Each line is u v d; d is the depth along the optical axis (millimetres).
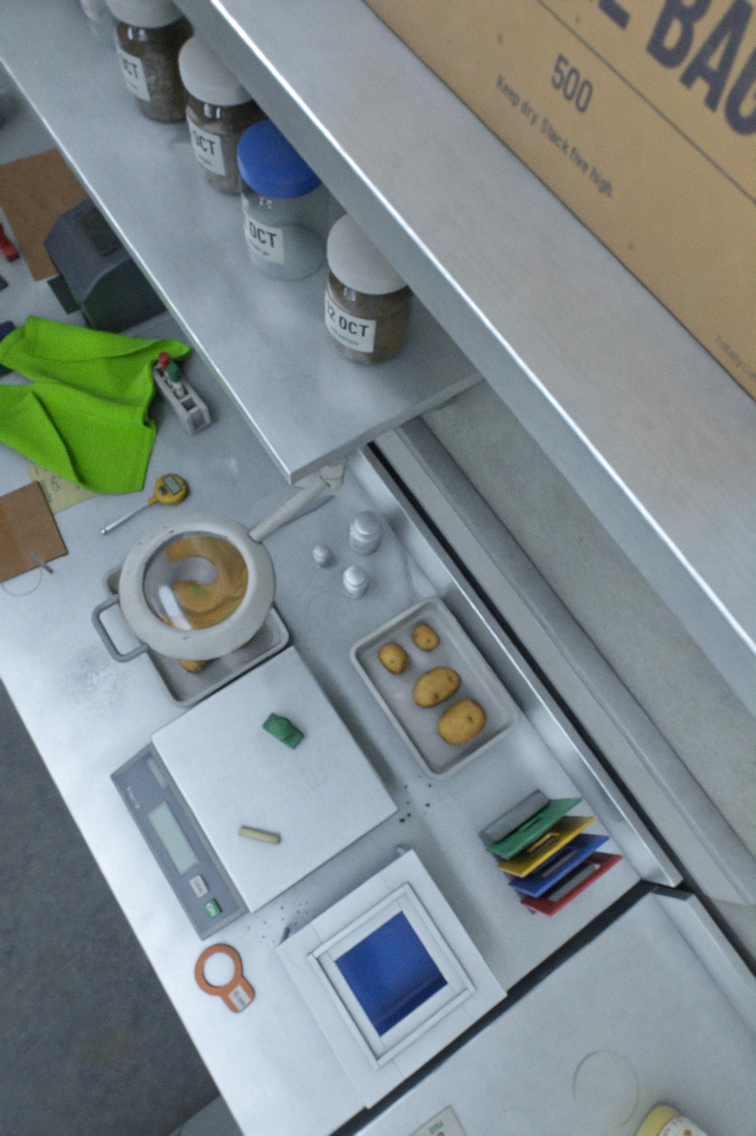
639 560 208
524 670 966
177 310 608
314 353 605
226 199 652
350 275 507
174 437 1148
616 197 208
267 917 935
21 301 1210
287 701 932
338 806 895
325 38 245
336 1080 881
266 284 624
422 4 228
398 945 934
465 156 232
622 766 822
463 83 233
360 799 899
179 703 985
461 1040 926
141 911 925
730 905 848
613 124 195
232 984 901
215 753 904
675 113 178
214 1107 1443
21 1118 1579
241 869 862
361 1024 781
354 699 1036
